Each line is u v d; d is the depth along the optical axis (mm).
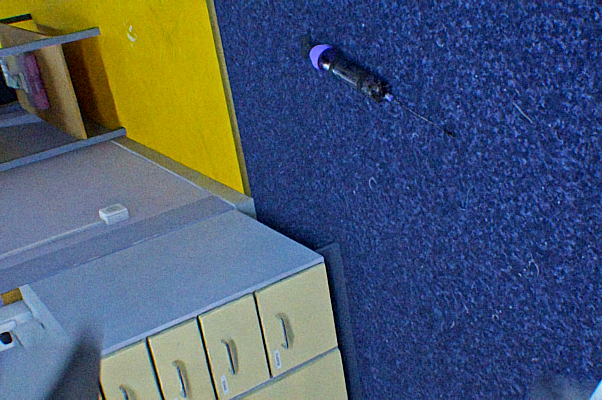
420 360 2330
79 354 82
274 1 2312
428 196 2010
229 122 2880
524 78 1595
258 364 2377
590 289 1647
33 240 2893
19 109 4858
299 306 2402
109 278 2500
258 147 2748
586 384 1760
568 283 1695
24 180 3587
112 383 2117
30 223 3062
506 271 1855
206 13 2722
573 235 1633
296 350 2446
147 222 2895
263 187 2830
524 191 1709
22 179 3605
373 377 2625
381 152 2119
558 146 1582
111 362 2097
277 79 2462
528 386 1938
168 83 3253
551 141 1593
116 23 3527
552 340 1804
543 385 1888
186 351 2219
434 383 2309
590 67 1450
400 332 2371
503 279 1874
